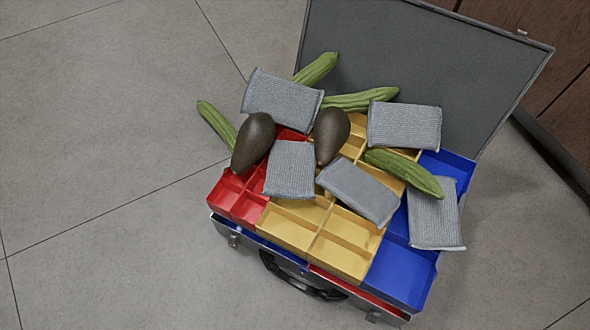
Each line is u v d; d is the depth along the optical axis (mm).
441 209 636
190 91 975
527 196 855
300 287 743
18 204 835
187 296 753
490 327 733
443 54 663
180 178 866
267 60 1023
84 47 1037
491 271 780
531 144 915
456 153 767
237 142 662
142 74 998
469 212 837
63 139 908
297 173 647
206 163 884
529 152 905
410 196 649
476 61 646
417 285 638
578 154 768
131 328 726
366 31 698
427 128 700
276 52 1036
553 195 856
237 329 727
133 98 963
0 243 796
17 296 750
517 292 762
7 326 725
